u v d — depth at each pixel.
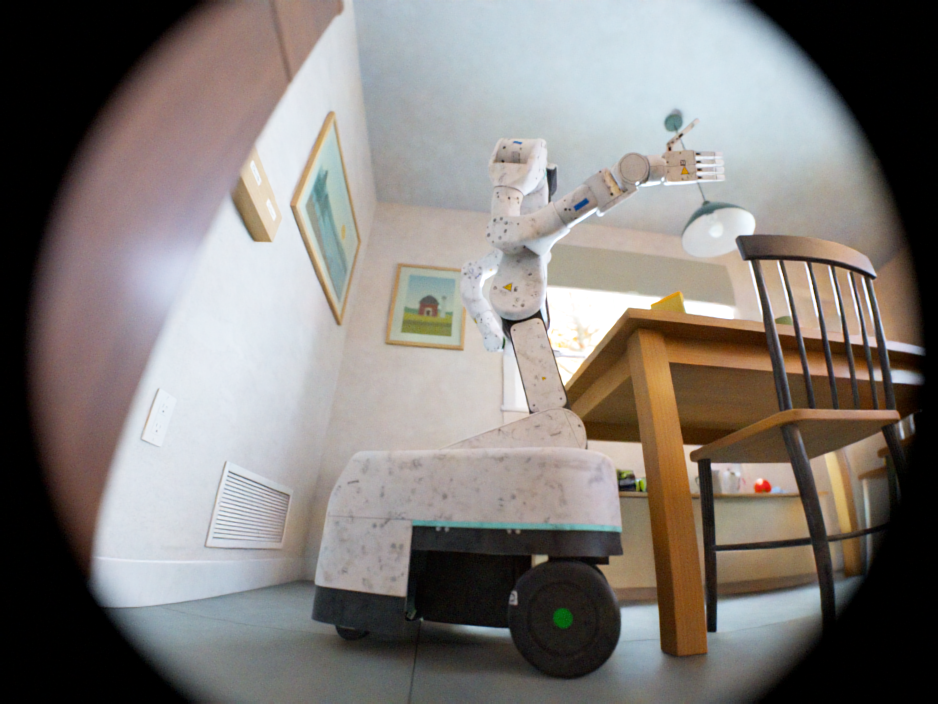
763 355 1.005
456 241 2.783
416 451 0.788
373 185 2.716
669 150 0.929
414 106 2.210
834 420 0.712
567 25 1.772
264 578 1.334
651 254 2.922
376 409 2.175
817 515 0.626
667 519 0.768
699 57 1.832
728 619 0.983
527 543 0.651
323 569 0.719
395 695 0.466
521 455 0.720
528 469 0.705
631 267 2.751
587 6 1.680
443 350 2.382
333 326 2.077
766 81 1.876
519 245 1.039
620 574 1.576
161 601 0.755
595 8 1.685
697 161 0.928
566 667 0.560
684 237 1.875
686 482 0.806
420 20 1.781
